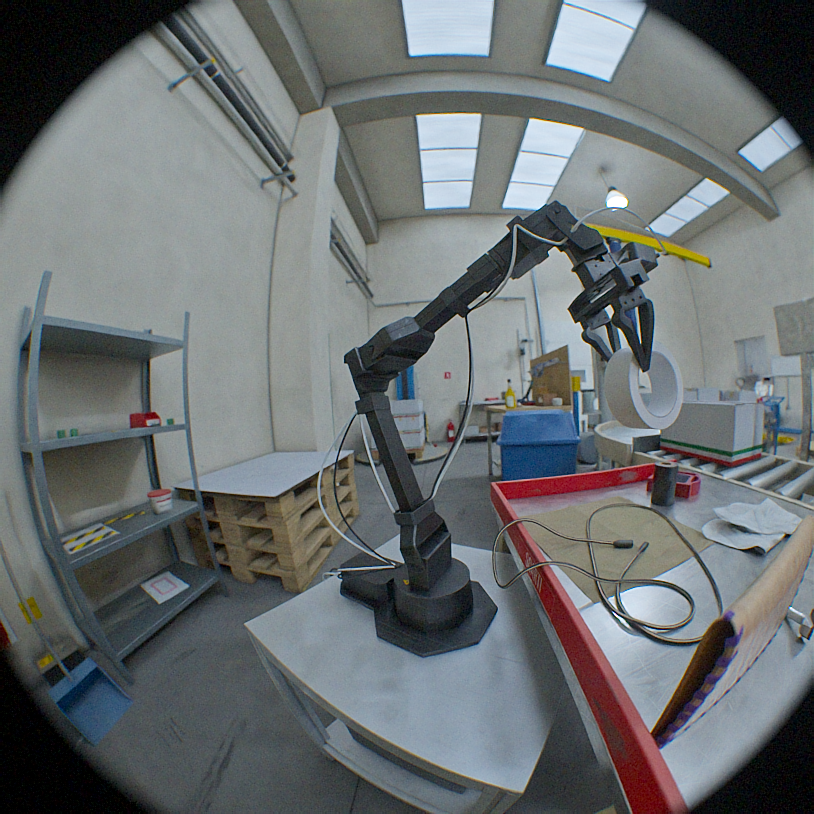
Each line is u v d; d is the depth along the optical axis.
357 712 0.213
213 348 1.677
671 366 0.254
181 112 0.655
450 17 0.931
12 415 0.284
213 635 0.814
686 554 0.270
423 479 3.488
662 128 1.703
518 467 1.637
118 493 0.858
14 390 0.290
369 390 0.412
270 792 0.212
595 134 2.756
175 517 0.918
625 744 0.062
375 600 0.436
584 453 2.205
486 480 3.230
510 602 0.415
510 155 3.889
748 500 0.324
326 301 2.765
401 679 0.271
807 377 0.317
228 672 0.638
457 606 0.361
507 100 2.096
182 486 1.215
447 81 1.997
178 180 0.965
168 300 1.197
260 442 2.278
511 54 1.485
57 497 0.492
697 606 0.172
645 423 0.254
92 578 0.568
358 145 3.601
